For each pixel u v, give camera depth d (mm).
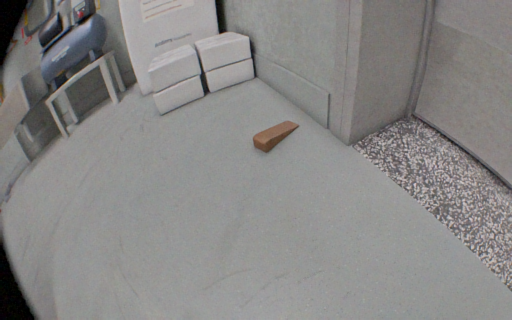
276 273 276
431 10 353
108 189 366
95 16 430
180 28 714
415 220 336
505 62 270
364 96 410
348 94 404
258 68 744
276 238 320
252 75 767
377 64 376
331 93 460
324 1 337
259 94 677
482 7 250
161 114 610
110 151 480
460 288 227
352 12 294
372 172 423
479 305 192
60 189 328
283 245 311
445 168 426
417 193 379
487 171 412
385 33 337
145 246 279
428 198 369
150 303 202
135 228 303
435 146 483
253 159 453
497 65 291
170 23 665
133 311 179
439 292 231
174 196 372
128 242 276
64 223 248
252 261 289
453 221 324
